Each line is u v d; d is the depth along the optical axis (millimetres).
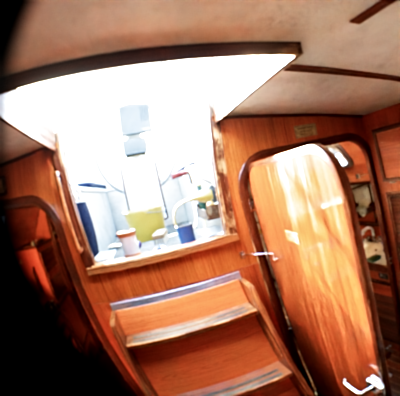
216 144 1195
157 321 842
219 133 1211
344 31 628
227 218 1161
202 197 1270
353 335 678
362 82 1066
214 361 849
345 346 734
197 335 887
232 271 1136
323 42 674
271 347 985
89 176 2252
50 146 717
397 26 625
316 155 684
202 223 1951
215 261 1106
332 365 862
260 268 1202
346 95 1232
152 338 741
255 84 827
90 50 367
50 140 725
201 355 842
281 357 918
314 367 1061
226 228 1150
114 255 1061
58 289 1541
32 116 549
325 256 736
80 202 917
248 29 512
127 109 1941
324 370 953
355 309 646
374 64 879
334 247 685
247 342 958
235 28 493
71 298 1764
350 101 1350
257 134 1326
